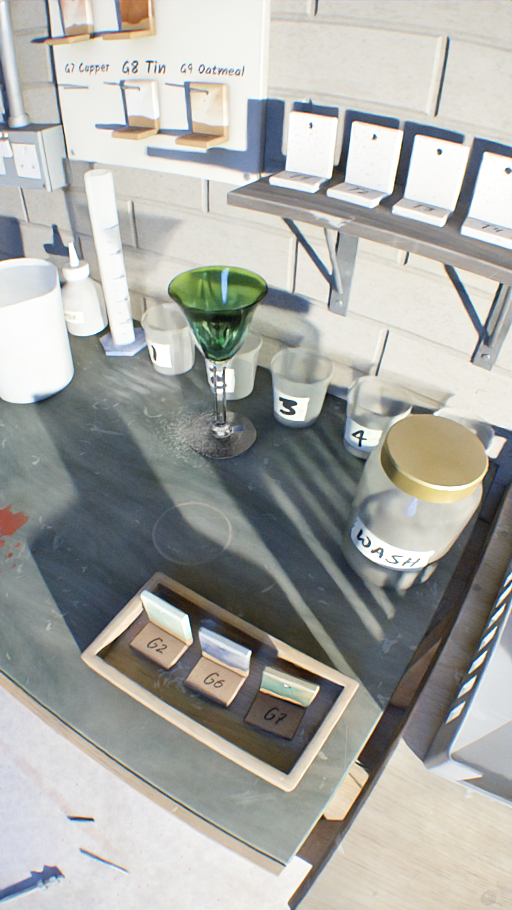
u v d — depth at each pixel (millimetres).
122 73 439
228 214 523
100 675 390
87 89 472
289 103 398
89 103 485
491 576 457
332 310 538
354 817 318
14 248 771
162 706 353
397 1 287
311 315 562
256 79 384
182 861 891
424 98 338
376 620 429
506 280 303
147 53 409
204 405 607
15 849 876
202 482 529
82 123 511
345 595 445
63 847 893
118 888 840
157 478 532
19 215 706
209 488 524
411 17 292
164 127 467
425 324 491
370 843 304
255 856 300
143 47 406
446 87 323
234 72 388
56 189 627
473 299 443
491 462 556
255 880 866
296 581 455
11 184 601
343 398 622
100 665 372
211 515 502
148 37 395
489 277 309
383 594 446
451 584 754
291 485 529
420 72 324
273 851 301
